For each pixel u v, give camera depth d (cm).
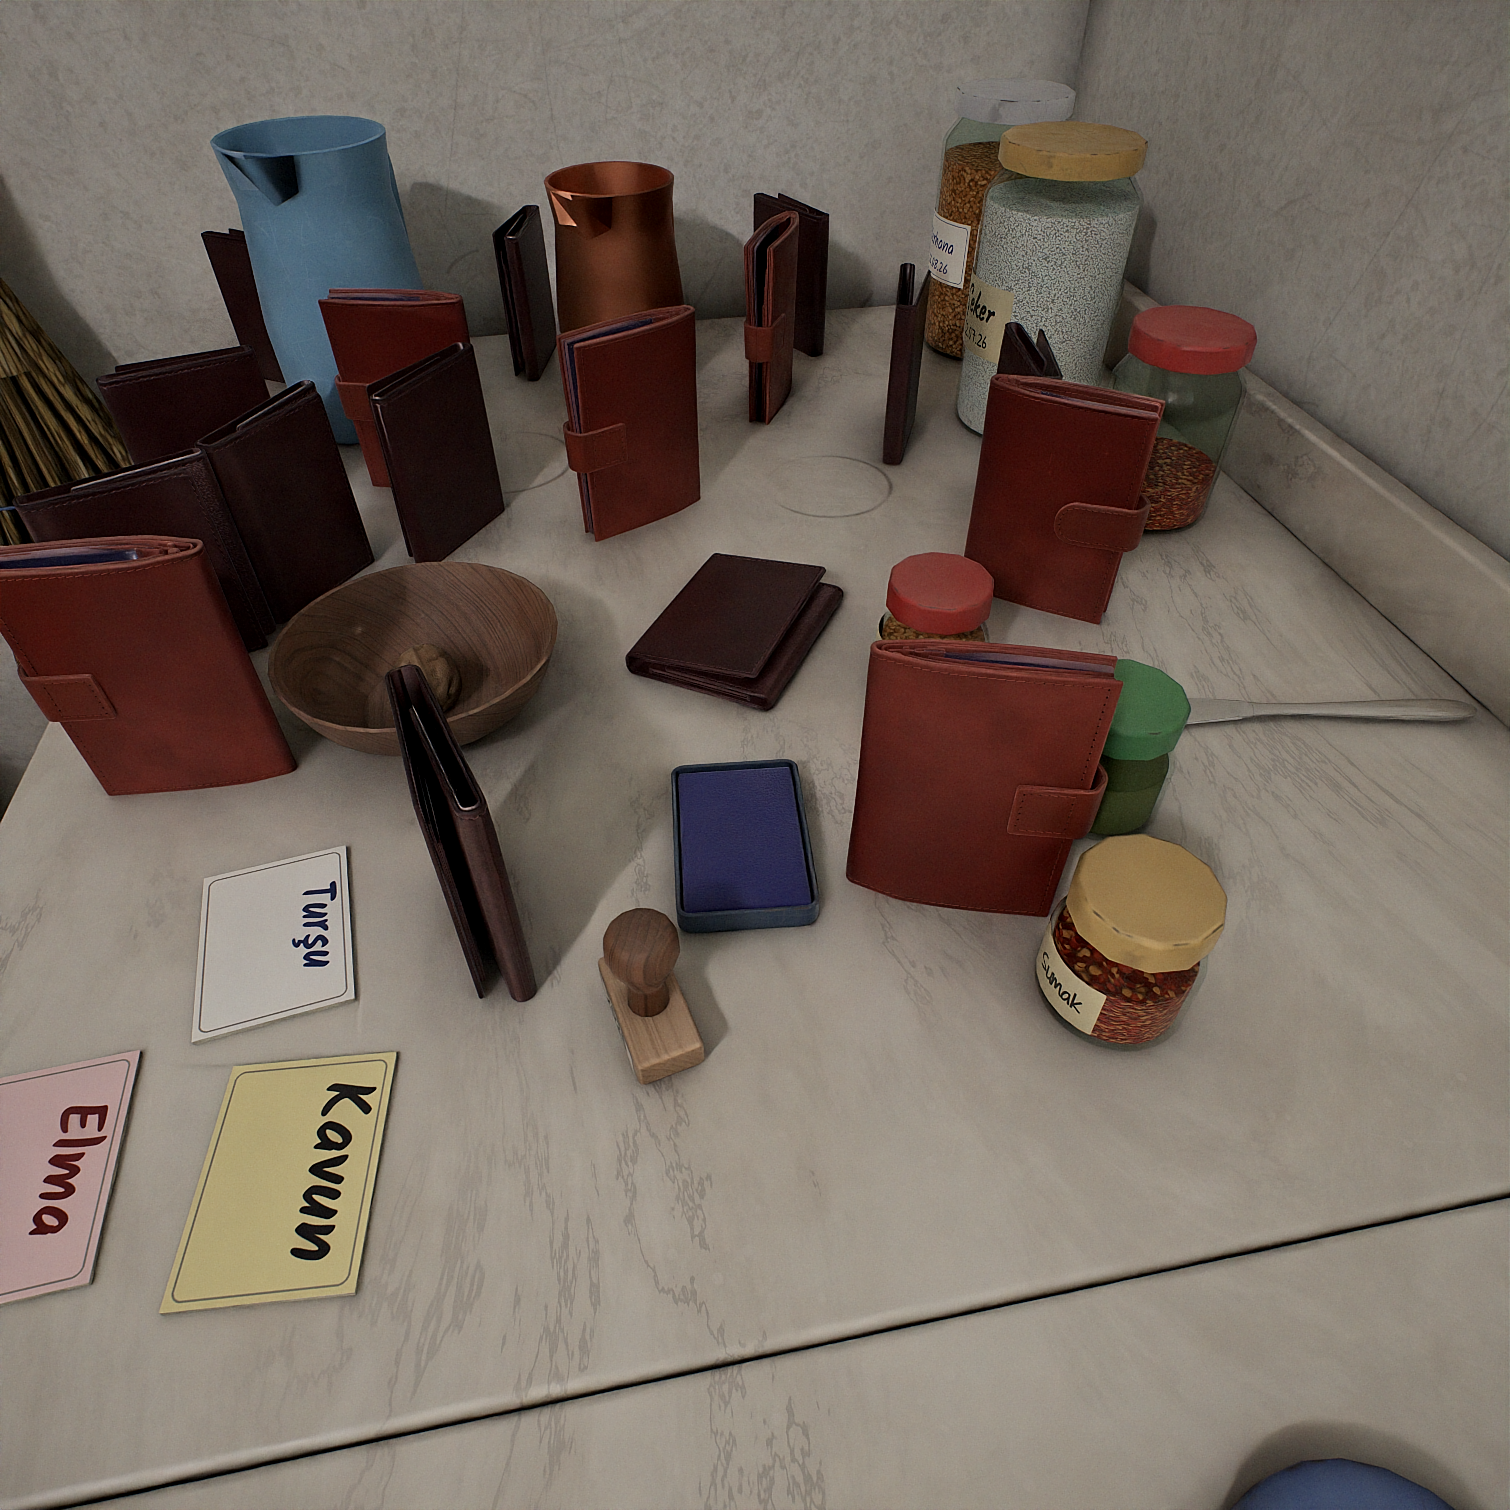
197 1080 37.2
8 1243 32.8
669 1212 33.6
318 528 57.9
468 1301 31.6
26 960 41.1
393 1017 39.1
